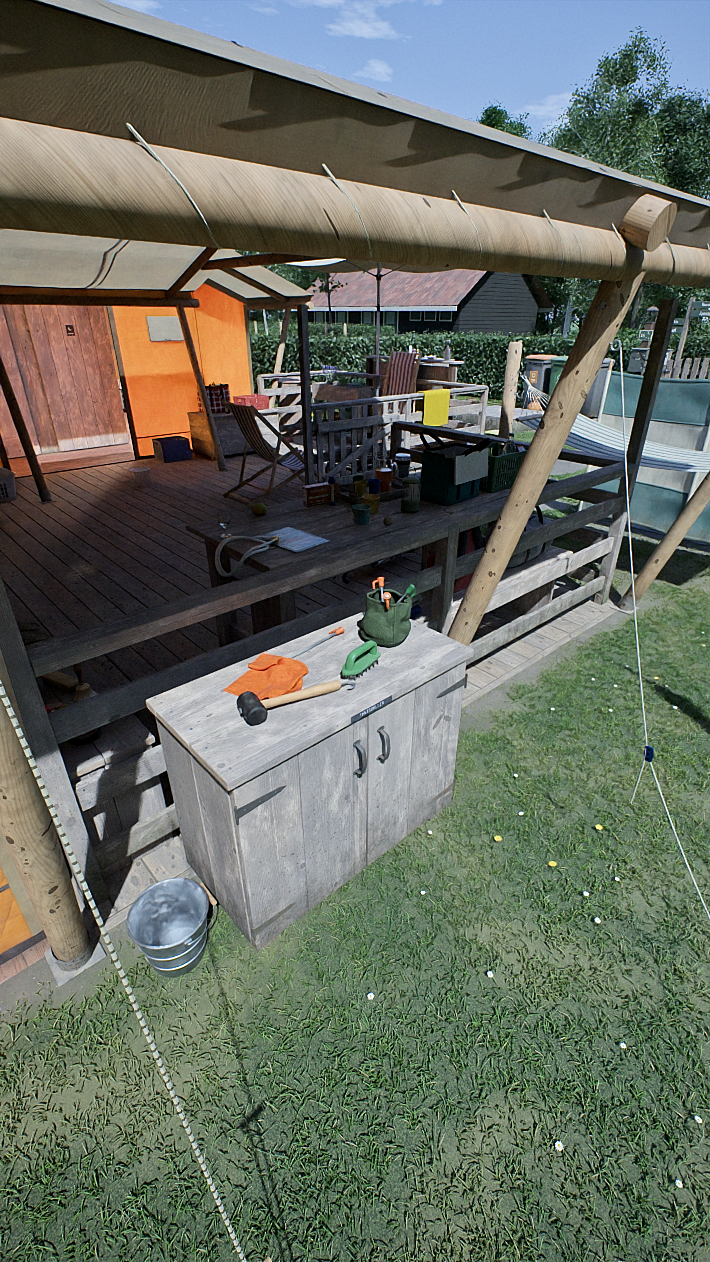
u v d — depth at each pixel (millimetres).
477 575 1956
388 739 1696
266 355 12081
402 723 1781
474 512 2566
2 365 5630
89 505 5886
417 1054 1528
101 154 575
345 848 1827
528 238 1022
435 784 2083
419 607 2746
